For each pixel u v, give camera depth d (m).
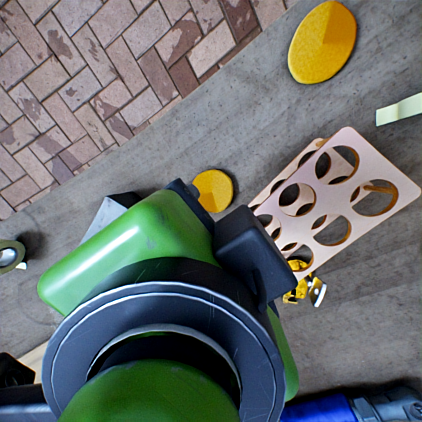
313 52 0.255
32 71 1.092
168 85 1.026
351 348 0.356
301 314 0.353
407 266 0.315
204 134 0.301
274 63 0.273
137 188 0.332
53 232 0.367
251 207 0.318
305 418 0.358
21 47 1.070
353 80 0.269
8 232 0.375
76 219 0.357
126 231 0.060
